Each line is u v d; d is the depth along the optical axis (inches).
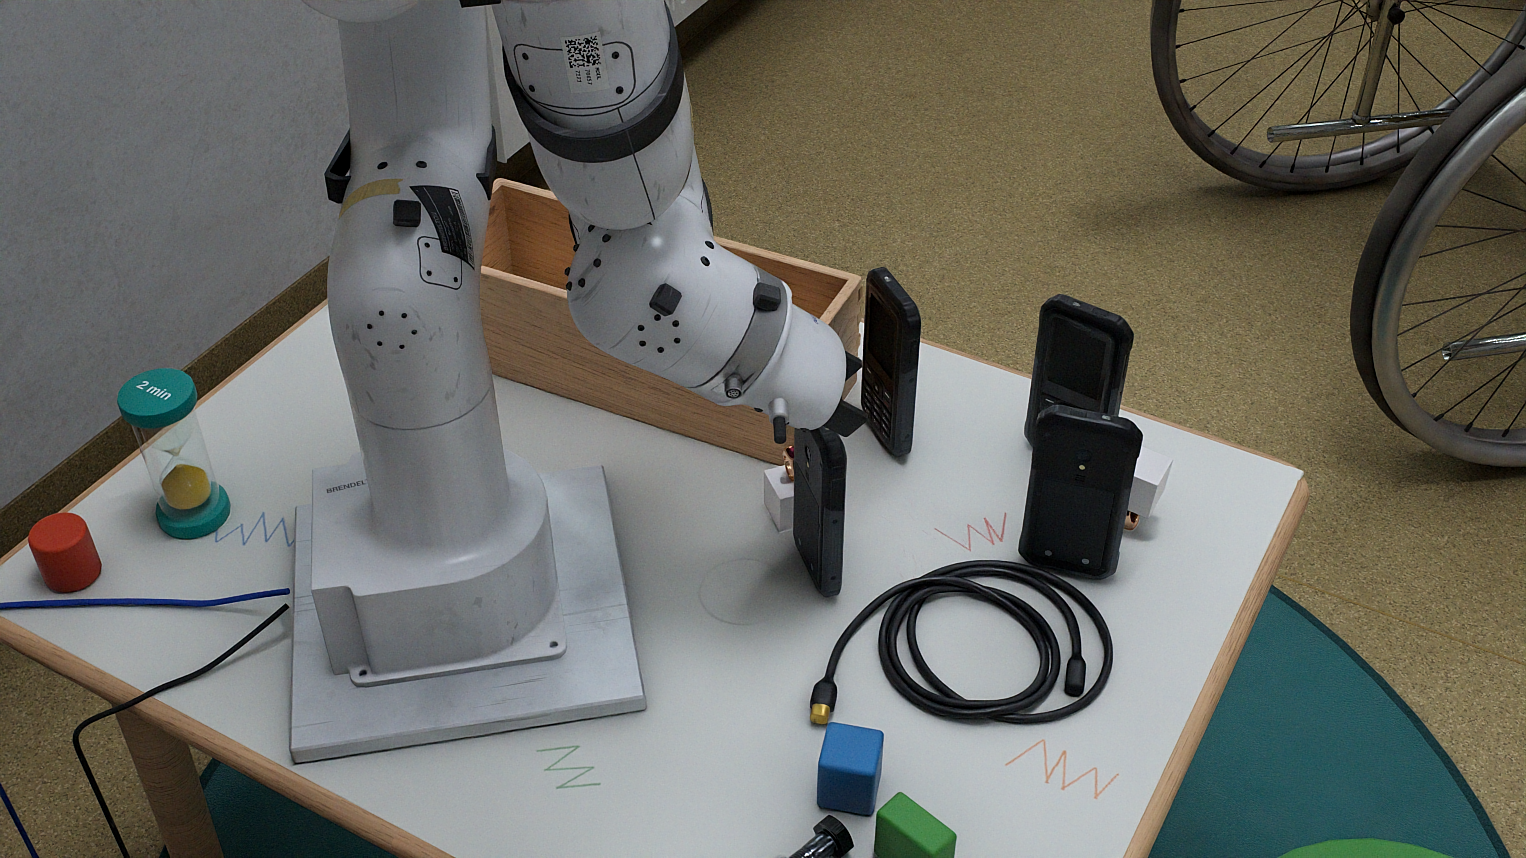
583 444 45.62
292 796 37.15
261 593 40.33
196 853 49.12
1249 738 63.03
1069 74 101.86
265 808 60.78
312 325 49.71
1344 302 84.20
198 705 38.73
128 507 43.79
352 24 34.61
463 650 38.40
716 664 39.64
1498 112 60.70
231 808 60.78
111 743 63.32
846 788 35.76
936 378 47.71
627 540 42.80
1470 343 72.54
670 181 31.49
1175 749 37.66
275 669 39.56
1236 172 89.39
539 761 37.49
